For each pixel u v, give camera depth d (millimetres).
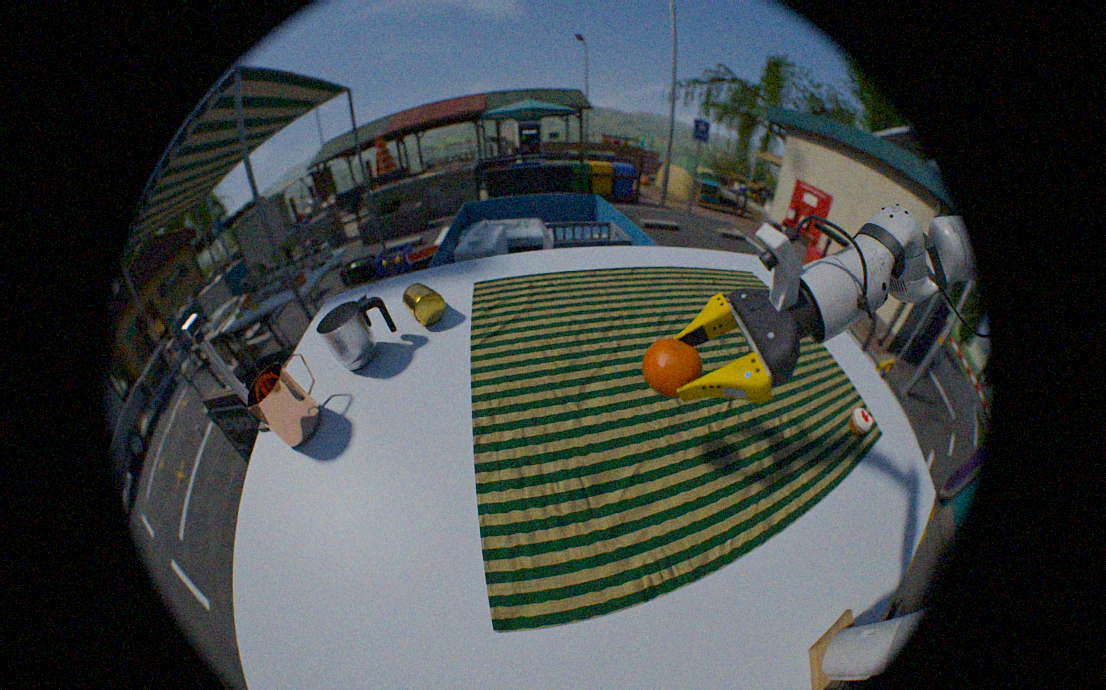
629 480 368
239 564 202
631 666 196
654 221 3283
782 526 284
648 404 452
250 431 672
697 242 3102
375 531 314
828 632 124
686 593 254
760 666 144
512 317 612
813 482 317
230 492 951
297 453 385
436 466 388
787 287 162
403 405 463
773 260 156
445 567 291
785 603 201
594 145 3343
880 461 295
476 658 209
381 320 640
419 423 438
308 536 287
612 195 4098
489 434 424
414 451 404
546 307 633
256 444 386
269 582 208
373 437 418
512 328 587
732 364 203
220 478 993
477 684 182
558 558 302
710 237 3317
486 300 662
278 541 265
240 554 217
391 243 3112
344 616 216
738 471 358
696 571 271
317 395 481
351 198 3406
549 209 1915
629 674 189
